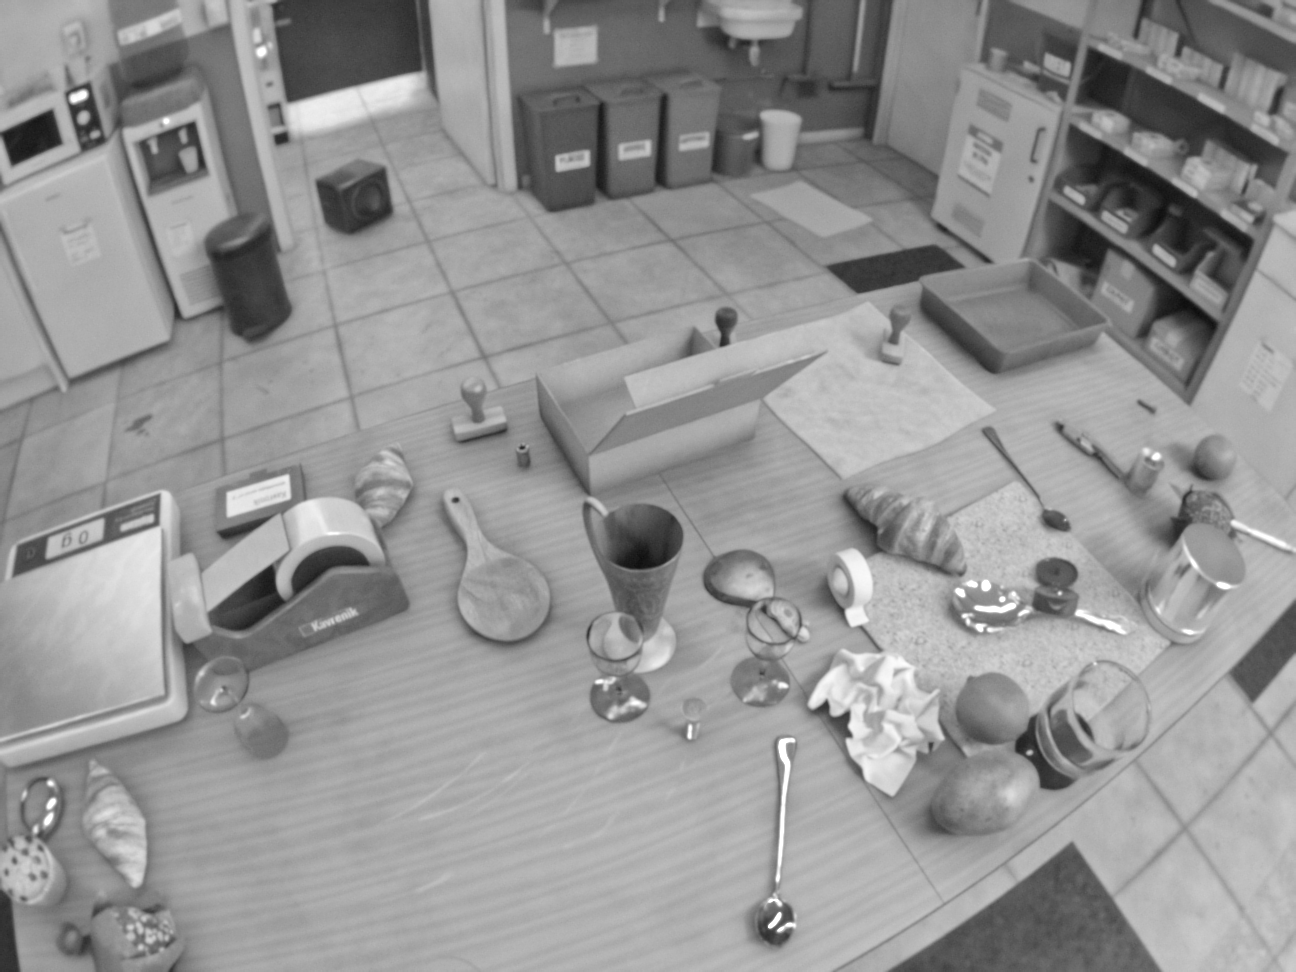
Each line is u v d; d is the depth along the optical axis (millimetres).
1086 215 2428
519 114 3105
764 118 3505
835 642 709
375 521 730
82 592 650
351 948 492
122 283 2258
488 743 631
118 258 2191
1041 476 868
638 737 640
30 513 1937
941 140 3527
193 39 2212
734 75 3401
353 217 3033
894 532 747
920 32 3328
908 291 1145
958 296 1130
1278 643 1677
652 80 3131
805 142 3843
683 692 672
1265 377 1890
